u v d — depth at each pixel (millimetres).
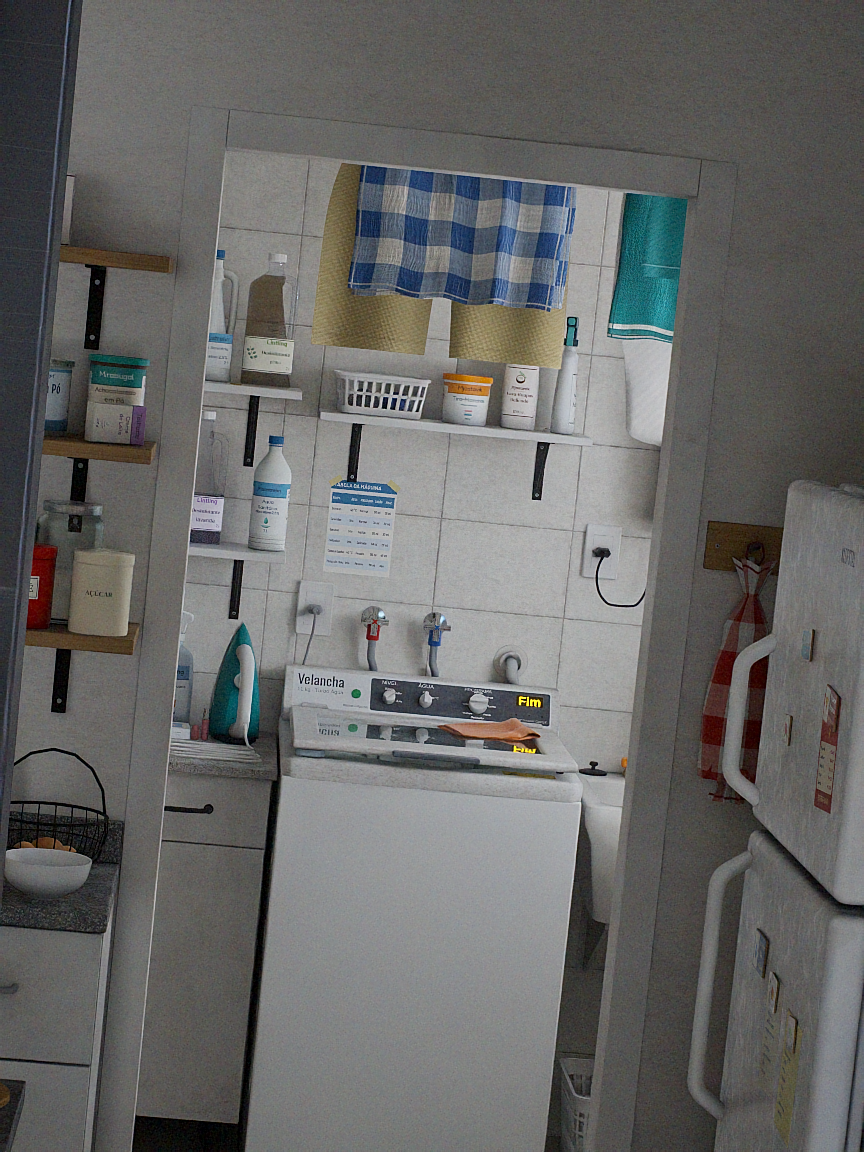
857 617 3529
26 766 4905
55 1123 4544
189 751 6306
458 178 5434
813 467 4938
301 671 6624
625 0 4848
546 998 6136
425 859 6094
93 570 4651
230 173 6609
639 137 4870
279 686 6722
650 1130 5026
